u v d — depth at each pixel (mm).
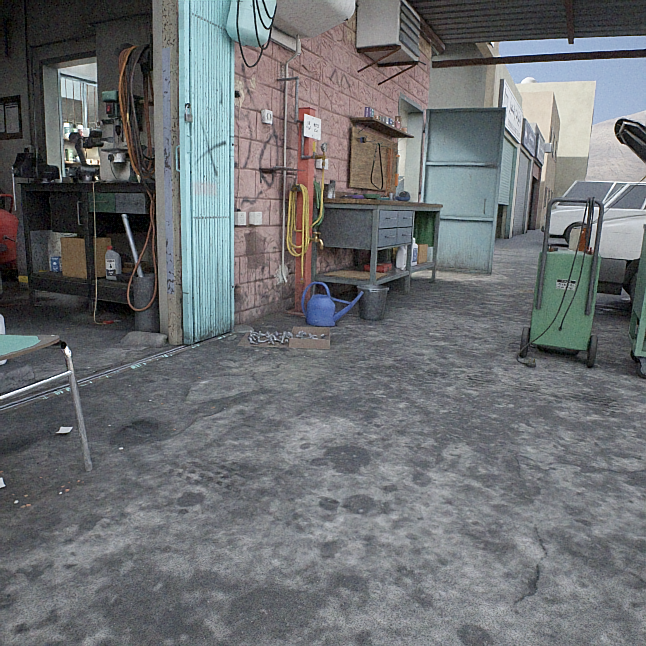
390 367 2756
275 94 3612
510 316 4202
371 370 2687
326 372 2622
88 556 1203
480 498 1520
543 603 1105
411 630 1027
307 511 1427
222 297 3229
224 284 3221
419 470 1678
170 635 989
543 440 1920
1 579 1107
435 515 1429
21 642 946
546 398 2362
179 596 1093
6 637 955
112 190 3390
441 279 6269
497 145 6525
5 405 2045
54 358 2690
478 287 5730
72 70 6758
